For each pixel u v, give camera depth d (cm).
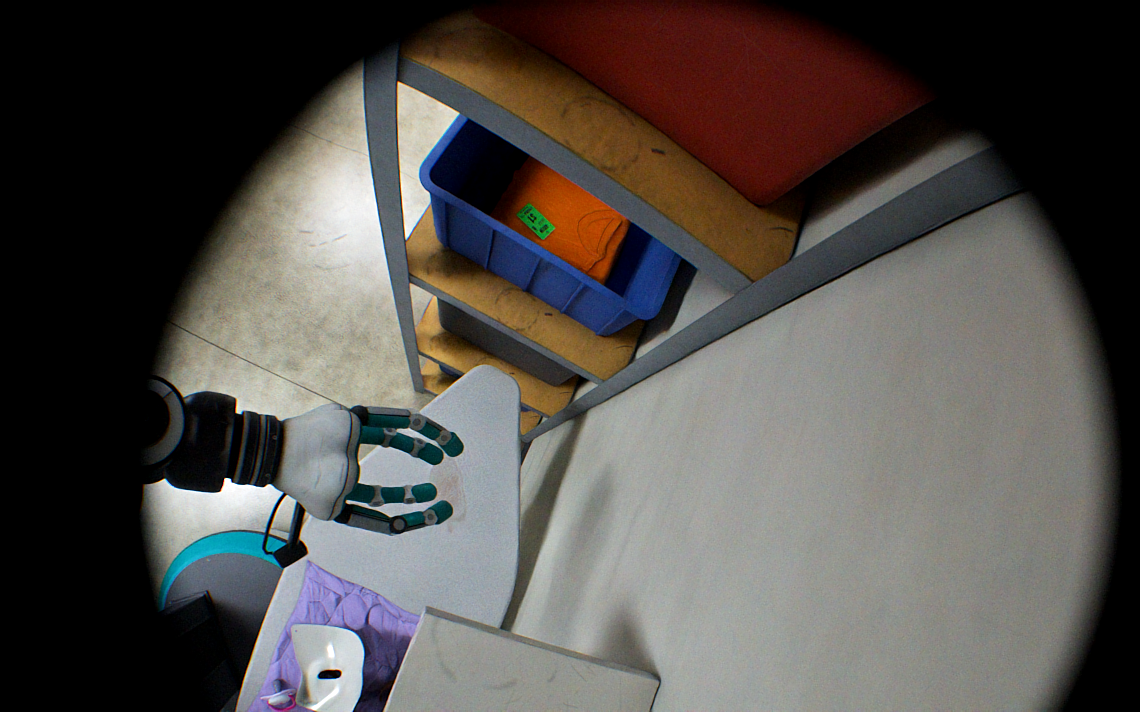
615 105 36.8
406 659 27.7
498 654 30.2
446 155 56.3
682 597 38.2
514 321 75.1
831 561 26.2
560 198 73.8
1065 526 15.7
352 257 145.5
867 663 21.4
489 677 29.9
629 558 50.5
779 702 25.0
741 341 48.7
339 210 143.3
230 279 127.6
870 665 21.2
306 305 138.9
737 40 27.5
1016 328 20.8
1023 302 20.8
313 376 139.8
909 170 33.7
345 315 144.5
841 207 41.3
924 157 32.4
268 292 133.5
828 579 25.9
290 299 136.7
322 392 141.0
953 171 23.7
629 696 34.3
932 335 25.9
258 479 30.6
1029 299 20.5
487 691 29.7
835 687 22.3
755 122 33.9
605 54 32.3
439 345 109.3
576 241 75.2
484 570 77.3
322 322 141.2
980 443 20.7
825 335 35.8
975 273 24.4
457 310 93.3
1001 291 22.3
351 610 67.8
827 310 36.9
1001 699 15.3
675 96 34.2
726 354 50.7
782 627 27.4
